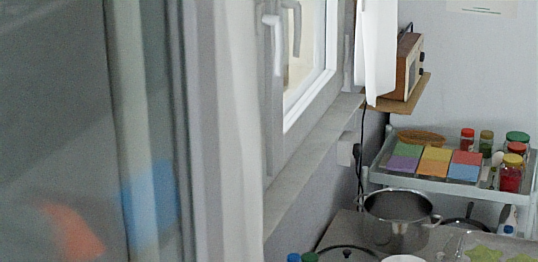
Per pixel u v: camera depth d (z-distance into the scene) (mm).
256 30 1822
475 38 2872
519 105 2919
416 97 2731
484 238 2469
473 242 2458
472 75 2933
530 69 2850
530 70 2851
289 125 2162
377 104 2683
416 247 2413
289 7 1907
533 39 2801
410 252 2412
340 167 2682
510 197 2593
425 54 2961
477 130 3016
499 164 2798
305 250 2431
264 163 2003
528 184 2709
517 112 2933
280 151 2105
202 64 1056
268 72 1964
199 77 1054
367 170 2730
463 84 2959
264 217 1992
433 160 2770
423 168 2721
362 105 2690
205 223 1146
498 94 2930
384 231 2388
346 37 2519
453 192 2654
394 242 2392
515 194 2582
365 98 2728
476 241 2462
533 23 2777
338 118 2483
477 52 2891
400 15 2930
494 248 2426
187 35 1031
